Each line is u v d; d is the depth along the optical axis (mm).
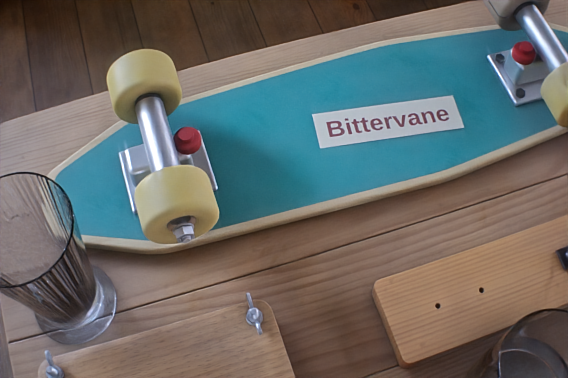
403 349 502
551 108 560
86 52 1611
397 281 526
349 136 593
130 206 563
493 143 591
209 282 545
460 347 511
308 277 547
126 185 568
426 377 510
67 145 603
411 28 664
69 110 620
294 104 608
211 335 493
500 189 583
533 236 543
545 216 571
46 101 1547
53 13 1673
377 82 619
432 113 604
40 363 513
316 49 650
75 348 519
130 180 568
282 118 601
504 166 593
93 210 561
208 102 609
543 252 536
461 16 672
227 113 604
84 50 1614
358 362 516
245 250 558
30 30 1648
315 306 536
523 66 588
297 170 578
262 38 1625
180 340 491
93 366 481
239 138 592
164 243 517
